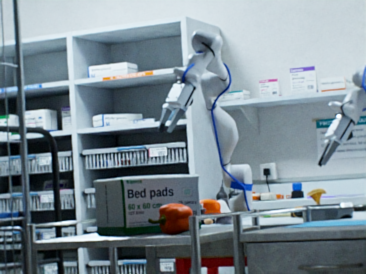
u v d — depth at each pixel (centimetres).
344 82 487.1
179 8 555.7
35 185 590.0
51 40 543.2
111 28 522.5
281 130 528.8
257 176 533.8
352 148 512.0
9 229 340.0
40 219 587.9
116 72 527.0
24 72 595.2
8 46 555.2
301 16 525.7
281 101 504.8
